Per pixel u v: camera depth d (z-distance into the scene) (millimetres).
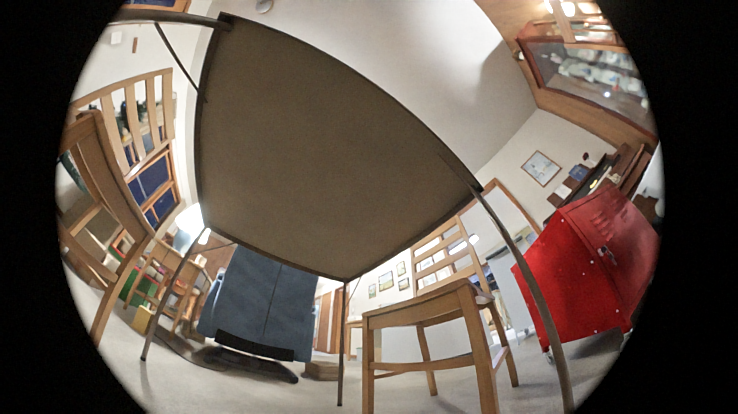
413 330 1324
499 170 2007
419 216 544
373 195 485
